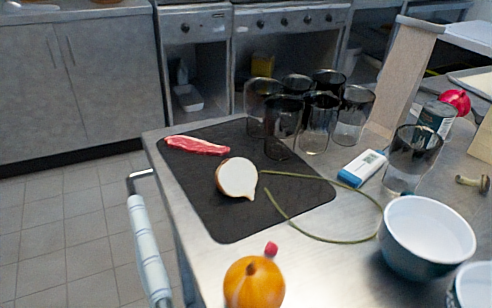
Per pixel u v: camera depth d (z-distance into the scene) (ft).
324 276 1.557
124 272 4.824
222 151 2.237
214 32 5.911
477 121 2.775
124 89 6.118
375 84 8.641
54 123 5.933
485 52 4.977
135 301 4.479
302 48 8.590
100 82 5.859
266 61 8.561
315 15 6.570
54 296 4.478
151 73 6.158
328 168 2.207
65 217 5.603
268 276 1.279
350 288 1.512
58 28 5.108
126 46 5.692
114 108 6.249
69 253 5.038
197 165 2.158
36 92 5.507
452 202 1.990
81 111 6.016
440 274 1.380
